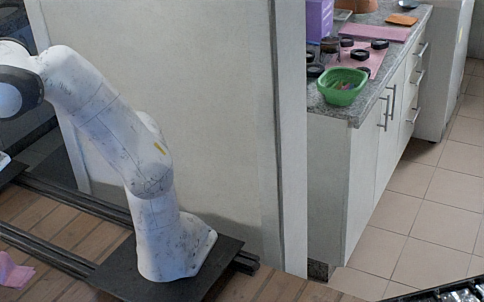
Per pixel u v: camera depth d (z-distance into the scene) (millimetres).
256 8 1094
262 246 1507
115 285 1309
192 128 1393
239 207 1467
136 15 1281
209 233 1424
